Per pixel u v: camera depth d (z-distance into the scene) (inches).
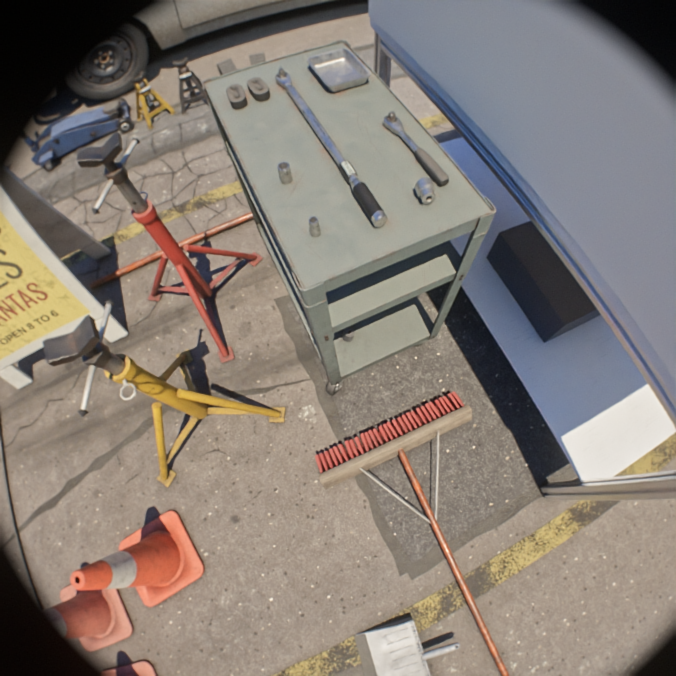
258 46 92.11
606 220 23.86
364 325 53.83
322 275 27.91
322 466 52.62
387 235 29.31
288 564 48.32
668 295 21.56
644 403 47.21
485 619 45.89
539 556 48.69
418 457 53.64
